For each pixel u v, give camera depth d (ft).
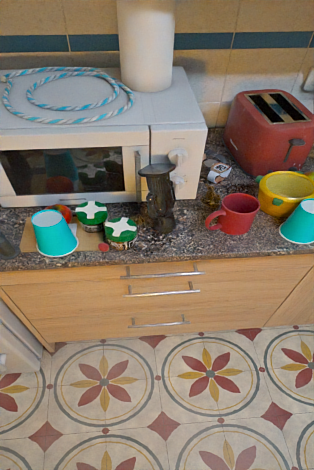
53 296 3.470
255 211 2.686
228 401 4.668
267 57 3.413
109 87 2.884
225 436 4.388
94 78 2.991
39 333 4.376
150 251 2.785
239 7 3.017
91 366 4.947
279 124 3.003
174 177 2.852
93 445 4.293
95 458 4.201
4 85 2.876
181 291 3.344
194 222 3.011
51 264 2.698
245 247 2.831
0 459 4.175
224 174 3.400
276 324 4.833
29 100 2.671
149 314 4.107
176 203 3.168
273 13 3.076
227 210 2.701
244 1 2.975
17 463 4.151
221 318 4.435
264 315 4.475
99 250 2.782
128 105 2.624
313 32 3.252
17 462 4.158
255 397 4.709
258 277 3.494
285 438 4.386
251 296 3.900
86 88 2.865
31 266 2.698
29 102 2.693
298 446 4.329
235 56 3.377
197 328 4.694
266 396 4.720
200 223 3.004
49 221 2.515
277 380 4.866
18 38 3.069
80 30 3.057
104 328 4.389
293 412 4.591
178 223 2.999
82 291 3.429
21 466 4.132
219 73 3.512
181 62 3.381
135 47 2.540
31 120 2.498
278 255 2.883
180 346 5.172
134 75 2.728
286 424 4.493
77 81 2.948
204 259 2.835
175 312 4.122
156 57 2.600
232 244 2.850
